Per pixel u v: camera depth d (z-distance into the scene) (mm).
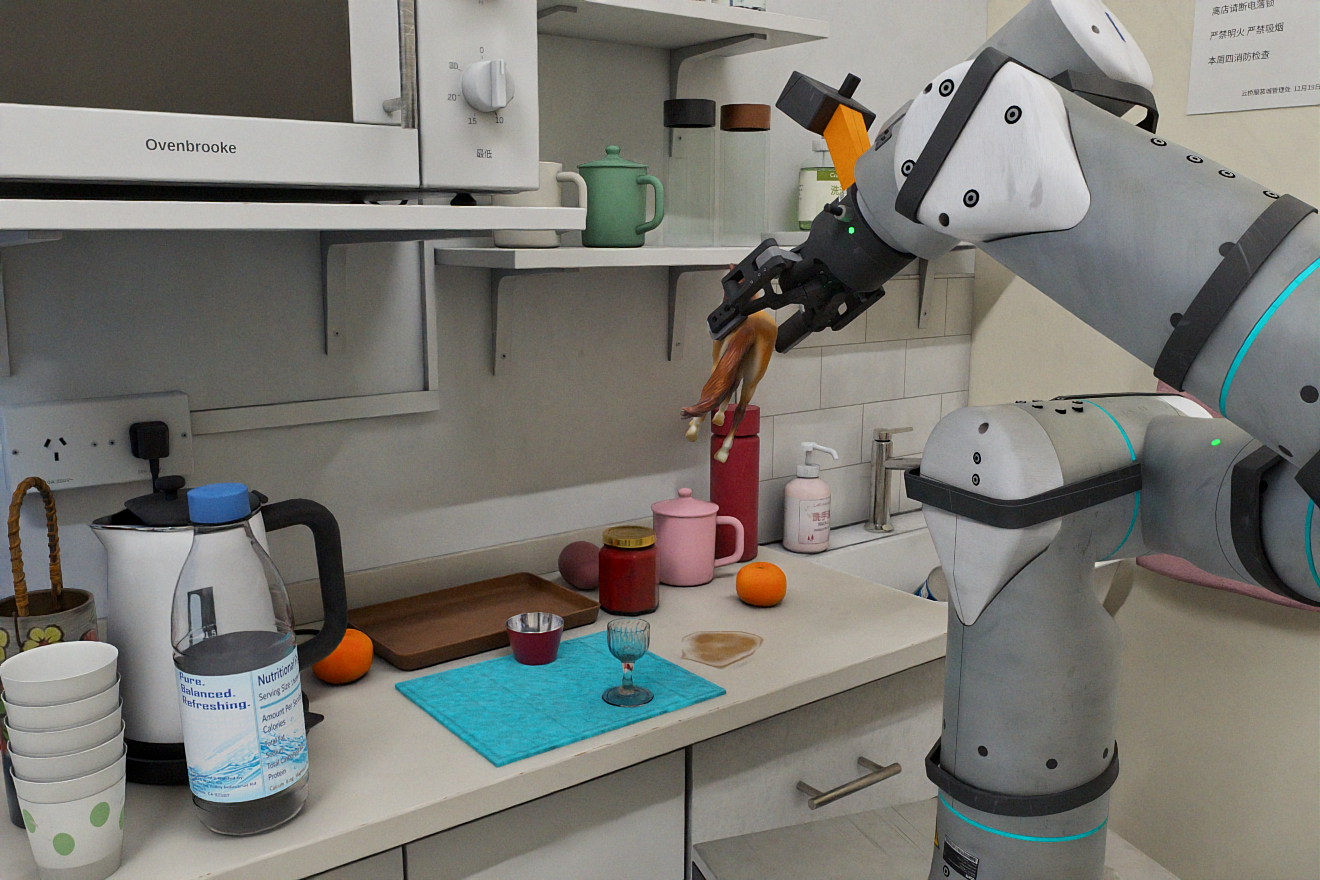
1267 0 1514
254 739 813
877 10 1717
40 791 740
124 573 911
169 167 786
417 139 895
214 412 1189
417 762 953
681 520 1404
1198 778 1718
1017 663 769
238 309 1202
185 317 1171
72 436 1090
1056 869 790
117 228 766
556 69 1394
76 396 1118
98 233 1108
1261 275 509
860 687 1243
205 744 809
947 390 1946
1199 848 1729
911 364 1878
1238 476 652
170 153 785
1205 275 525
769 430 1700
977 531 759
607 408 1518
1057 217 578
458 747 981
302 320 1247
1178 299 535
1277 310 501
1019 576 757
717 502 1526
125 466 1124
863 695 1248
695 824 1118
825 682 1154
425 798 892
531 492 1464
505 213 945
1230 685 1662
